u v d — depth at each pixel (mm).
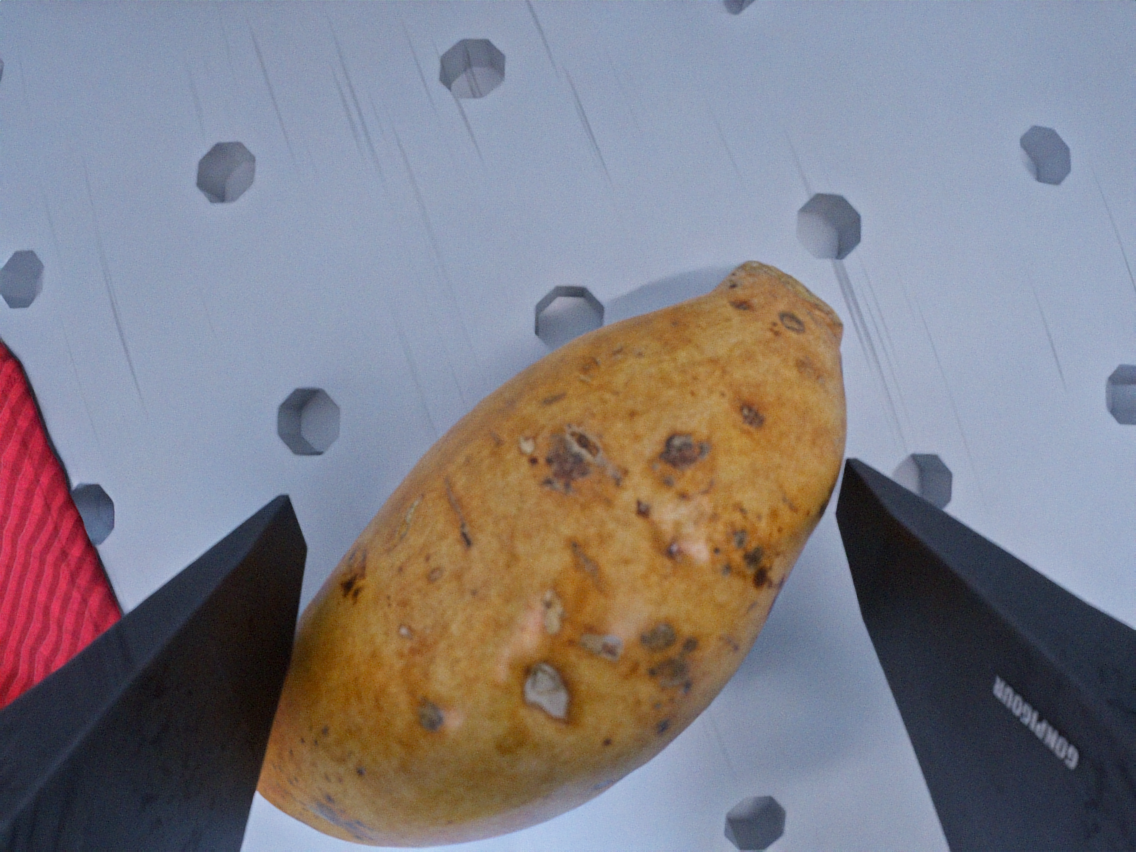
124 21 125
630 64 124
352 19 124
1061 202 124
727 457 82
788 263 125
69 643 124
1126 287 124
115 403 127
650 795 128
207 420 127
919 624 77
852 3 123
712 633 82
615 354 90
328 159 125
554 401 88
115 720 59
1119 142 123
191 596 74
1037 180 135
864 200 124
